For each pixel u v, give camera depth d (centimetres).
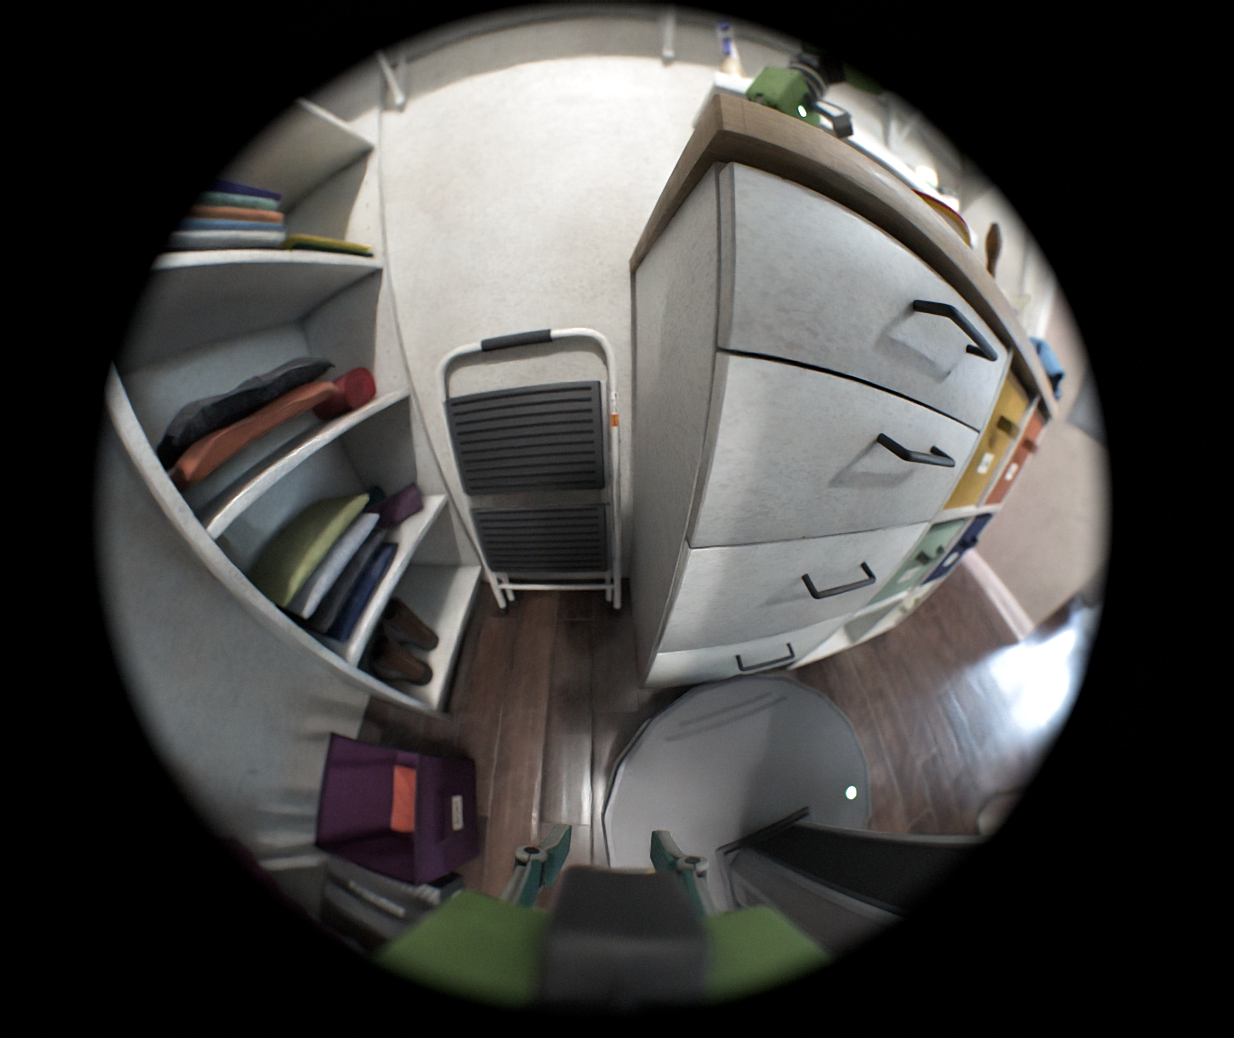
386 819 23.7
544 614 83.5
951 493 18.4
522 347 47.6
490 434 51.5
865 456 16.2
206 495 15.2
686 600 28.2
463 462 54.3
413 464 61.8
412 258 31.4
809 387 13.3
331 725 34.6
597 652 72.6
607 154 21.3
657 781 28.4
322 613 27.7
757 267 9.2
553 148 19.9
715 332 13.4
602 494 64.8
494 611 84.1
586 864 25.3
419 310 39.4
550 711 58.2
